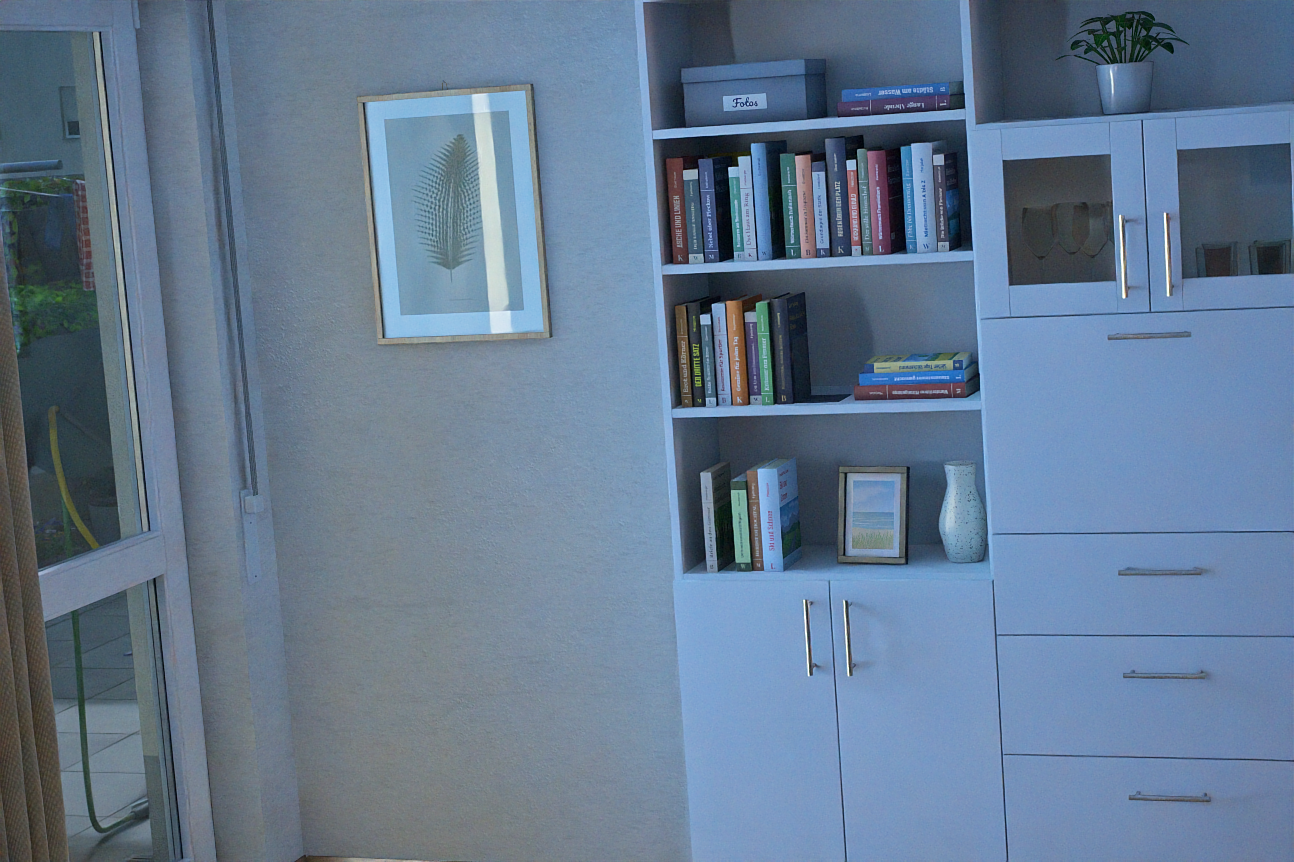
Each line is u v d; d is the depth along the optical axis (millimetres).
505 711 5615
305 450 5682
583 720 5555
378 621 5687
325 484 5678
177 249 5508
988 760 4894
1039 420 4757
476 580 5589
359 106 5485
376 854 5782
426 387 5557
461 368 5522
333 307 5603
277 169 5597
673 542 5065
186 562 5615
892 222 4860
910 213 4826
